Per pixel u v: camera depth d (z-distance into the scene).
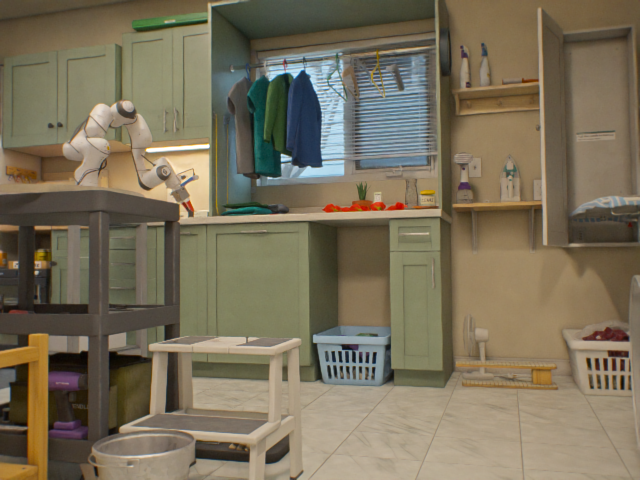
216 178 3.598
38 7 4.532
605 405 2.800
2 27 4.758
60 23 4.609
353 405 2.852
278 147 3.651
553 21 3.303
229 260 3.521
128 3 4.451
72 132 4.091
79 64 4.104
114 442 1.519
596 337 3.161
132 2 4.442
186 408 1.982
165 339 2.047
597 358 3.016
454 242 3.750
